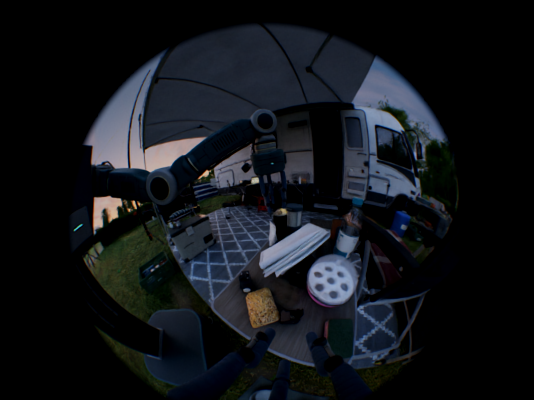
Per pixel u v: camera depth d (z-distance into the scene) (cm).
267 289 24.6
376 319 24.1
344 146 122.3
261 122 16.0
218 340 30.7
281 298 23.7
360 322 29.4
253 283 29.2
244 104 103.4
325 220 177.0
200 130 147.9
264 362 22.9
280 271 25.9
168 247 124.8
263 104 113.4
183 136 134.6
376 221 151.6
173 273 77.9
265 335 6.8
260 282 29.5
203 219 115.3
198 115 90.5
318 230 27.1
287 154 194.5
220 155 18.7
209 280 78.4
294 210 45.2
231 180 307.2
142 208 256.9
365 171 116.2
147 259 90.2
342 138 116.4
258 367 19.9
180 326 22.8
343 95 50.9
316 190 204.8
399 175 76.8
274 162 22.9
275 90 71.9
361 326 26.6
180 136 127.3
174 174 15.8
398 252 9.6
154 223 274.3
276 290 26.4
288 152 191.2
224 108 100.0
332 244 42.3
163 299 47.8
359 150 106.6
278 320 18.0
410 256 6.6
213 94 55.9
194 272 85.4
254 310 18.4
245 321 18.0
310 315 17.8
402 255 8.2
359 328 26.2
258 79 45.9
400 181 79.7
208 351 17.8
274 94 82.6
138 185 11.2
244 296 24.9
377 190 123.1
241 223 194.3
